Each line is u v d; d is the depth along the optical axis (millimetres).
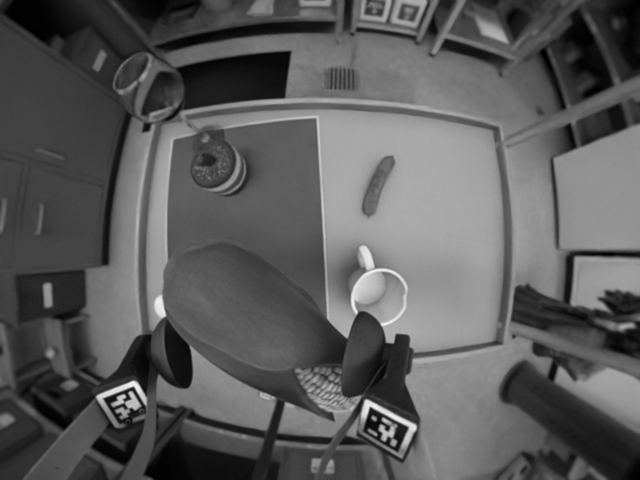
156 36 916
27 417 456
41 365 719
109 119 890
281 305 91
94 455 471
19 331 697
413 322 376
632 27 462
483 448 891
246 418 962
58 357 762
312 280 384
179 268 84
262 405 966
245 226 393
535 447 862
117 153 1043
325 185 395
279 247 389
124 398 55
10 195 443
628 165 498
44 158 567
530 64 1040
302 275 385
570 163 823
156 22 982
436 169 391
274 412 698
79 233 799
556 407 570
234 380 979
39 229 560
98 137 845
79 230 798
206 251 89
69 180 714
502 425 899
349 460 752
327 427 948
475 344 367
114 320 1016
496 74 1040
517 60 858
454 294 376
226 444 838
